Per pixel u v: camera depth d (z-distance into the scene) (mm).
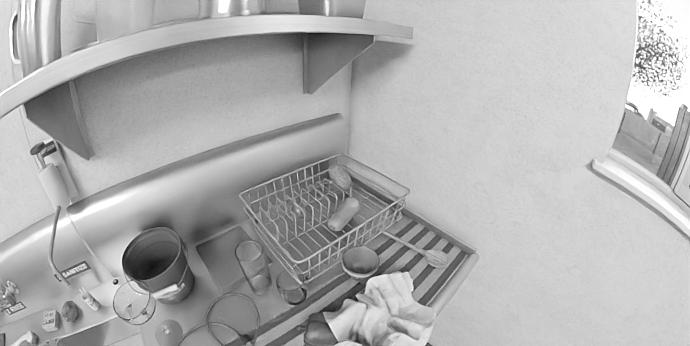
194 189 599
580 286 425
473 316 785
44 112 181
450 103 630
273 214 799
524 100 468
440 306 509
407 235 733
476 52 516
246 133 698
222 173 643
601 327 346
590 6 242
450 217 757
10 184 199
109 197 437
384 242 709
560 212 462
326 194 872
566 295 465
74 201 379
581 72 330
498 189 597
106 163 430
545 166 473
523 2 367
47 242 294
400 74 720
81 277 390
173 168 554
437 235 732
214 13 327
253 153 688
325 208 838
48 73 127
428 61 631
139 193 487
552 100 411
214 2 318
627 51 213
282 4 580
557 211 469
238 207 727
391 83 759
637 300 246
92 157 396
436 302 517
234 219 734
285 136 756
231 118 644
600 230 370
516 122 503
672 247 162
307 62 723
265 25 318
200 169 593
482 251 691
